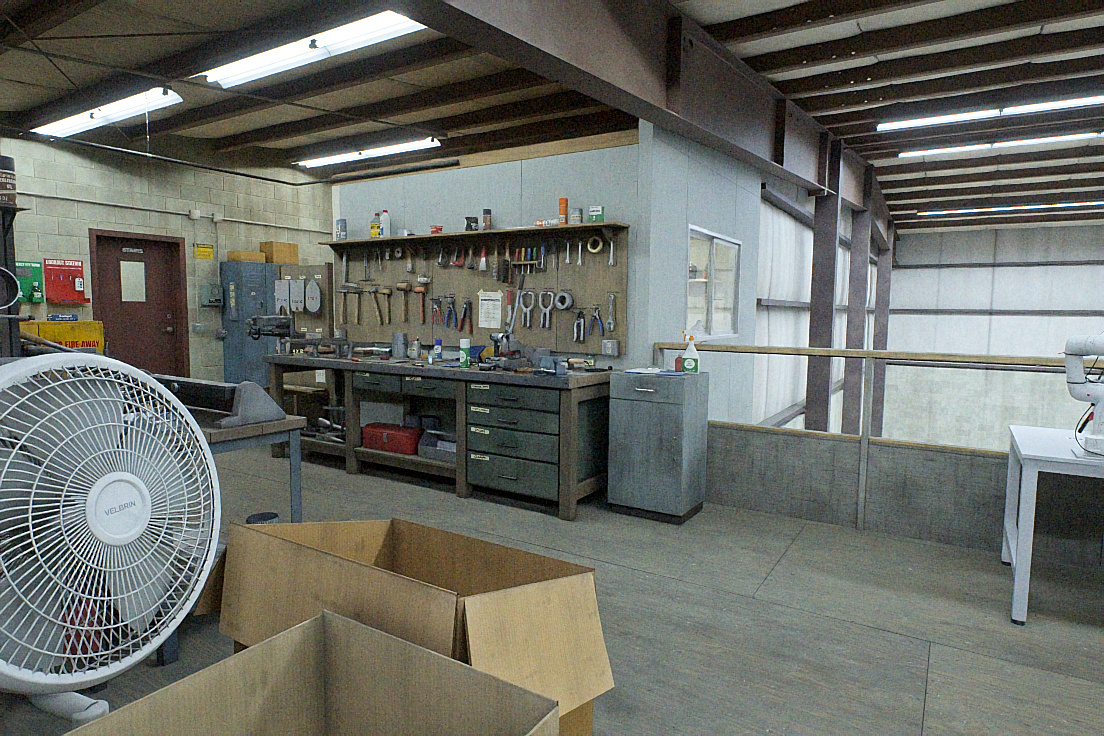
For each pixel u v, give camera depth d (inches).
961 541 139.98
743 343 247.84
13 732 75.98
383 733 41.60
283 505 164.01
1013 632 102.77
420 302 210.60
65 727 76.99
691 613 107.95
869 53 191.11
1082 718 81.01
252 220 325.19
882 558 133.21
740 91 205.01
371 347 204.64
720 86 188.68
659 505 152.80
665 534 146.01
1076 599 115.01
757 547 138.61
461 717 37.78
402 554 68.02
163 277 296.65
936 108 281.89
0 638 33.53
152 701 34.78
